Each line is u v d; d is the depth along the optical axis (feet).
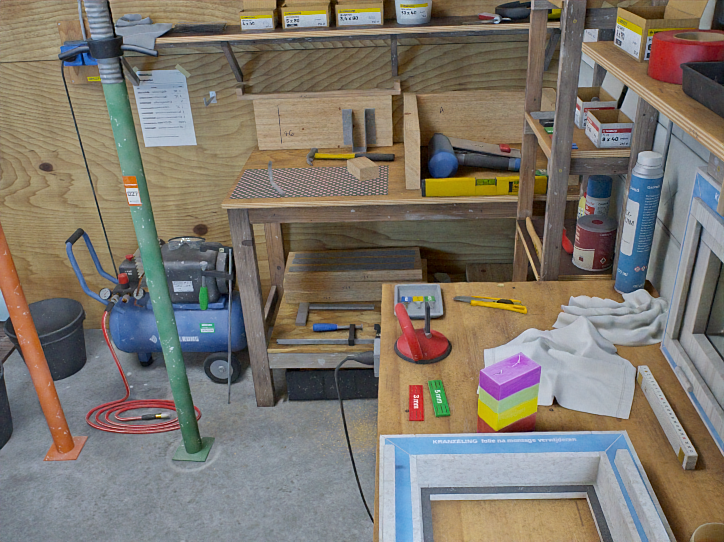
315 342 8.010
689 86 3.027
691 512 3.247
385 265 8.771
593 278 5.755
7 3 7.980
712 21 3.931
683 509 3.266
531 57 6.038
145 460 7.691
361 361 5.569
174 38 7.388
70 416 8.436
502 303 4.973
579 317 4.599
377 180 7.395
